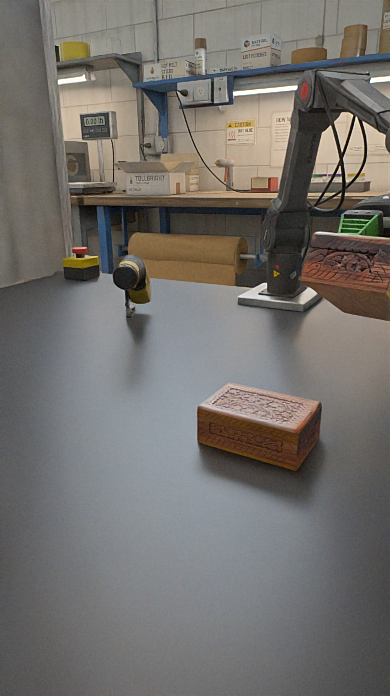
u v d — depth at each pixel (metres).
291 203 0.940
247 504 0.411
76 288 1.202
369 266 0.365
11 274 1.261
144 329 0.876
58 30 3.191
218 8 2.687
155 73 2.706
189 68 2.668
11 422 0.555
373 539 0.370
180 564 0.350
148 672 0.274
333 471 0.454
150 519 0.396
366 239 0.368
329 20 2.457
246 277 3.101
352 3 2.390
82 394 0.623
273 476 0.448
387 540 0.368
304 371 0.680
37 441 0.515
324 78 0.705
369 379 0.650
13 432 0.534
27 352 0.774
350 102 0.694
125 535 0.379
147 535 0.378
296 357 0.732
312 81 0.755
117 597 0.323
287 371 0.681
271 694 0.262
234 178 2.939
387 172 2.544
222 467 0.463
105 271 2.694
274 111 2.714
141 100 3.008
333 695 0.261
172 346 0.788
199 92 2.498
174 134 3.034
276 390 0.623
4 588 0.332
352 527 0.382
